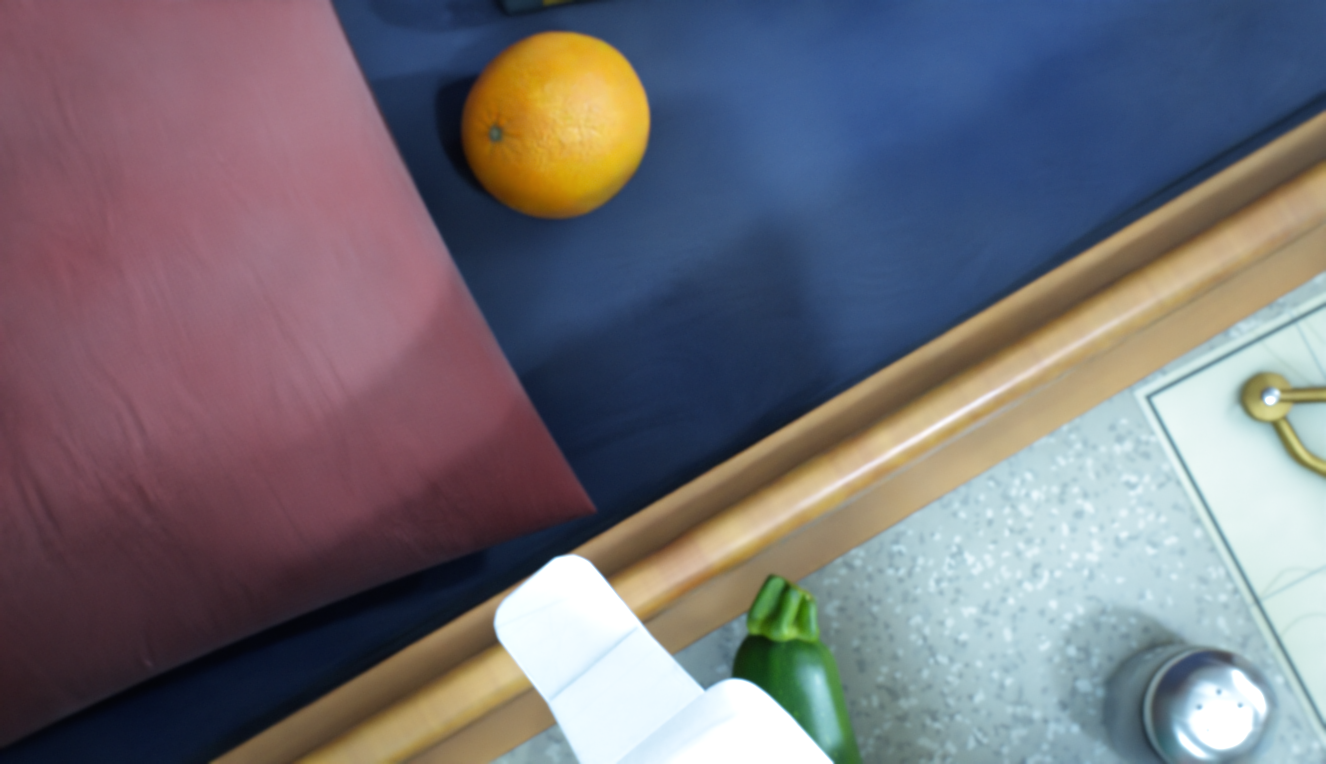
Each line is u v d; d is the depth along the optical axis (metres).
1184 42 1.246
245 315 1.106
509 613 0.466
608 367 1.226
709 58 1.233
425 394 1.130
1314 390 0.956
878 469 0.930
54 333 1.101
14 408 1.100
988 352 0.965
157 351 1.101
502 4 1.216
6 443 1.100
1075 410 0.963
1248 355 0.965
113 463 1.102
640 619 0.929
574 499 1.161
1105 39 1.245
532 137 1.158
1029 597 0.958
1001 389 0.932
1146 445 0.962
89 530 1.105
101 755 1.216
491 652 0.925
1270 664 0.956
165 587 1.120
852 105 1.234
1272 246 0.940
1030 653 0.956
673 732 0.403
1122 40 1.245
